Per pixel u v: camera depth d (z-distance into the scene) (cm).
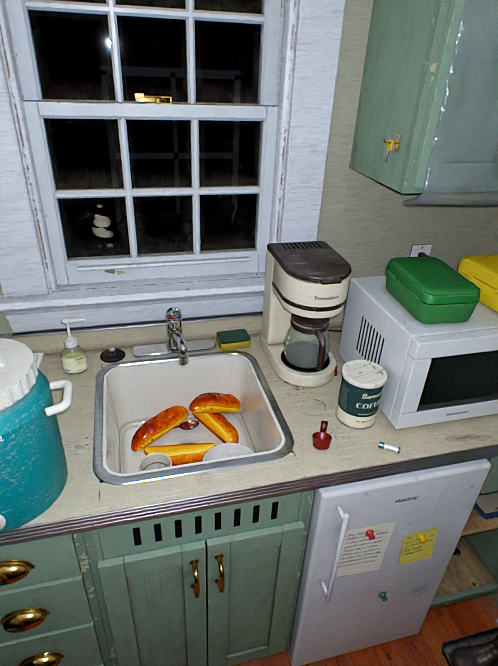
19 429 78.0
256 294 143.0
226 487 96.9
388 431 113.6
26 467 81.9
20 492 83.0
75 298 126.0
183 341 117.3
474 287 104.8
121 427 138.7
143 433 130.7
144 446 131.0
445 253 155.7
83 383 125.1
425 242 151.4
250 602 125.2
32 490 84.8
